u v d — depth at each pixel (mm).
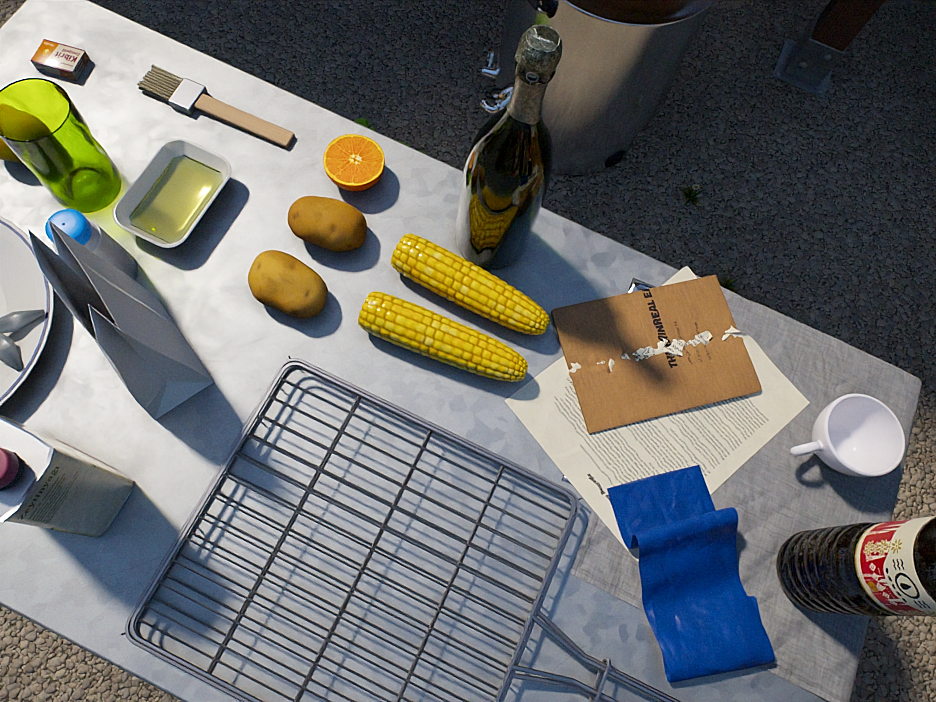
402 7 1875
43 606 651
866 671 1403
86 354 735
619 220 1709
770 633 700
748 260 1704
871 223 1773
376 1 1874
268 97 863
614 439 753
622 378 772
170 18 1794
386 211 824
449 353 731
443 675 661
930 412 1609
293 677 649
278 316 768
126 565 669
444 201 836
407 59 1817
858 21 1703
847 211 1779
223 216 803
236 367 744
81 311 686
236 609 665
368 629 669
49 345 734
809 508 747
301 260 793
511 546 707
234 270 782
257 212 809
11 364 701
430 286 766
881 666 1409
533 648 676
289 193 821
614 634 687
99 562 668
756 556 724
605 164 1720
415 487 718
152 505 689
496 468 732
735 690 680
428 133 1746
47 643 1291
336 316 774
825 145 1844
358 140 818
